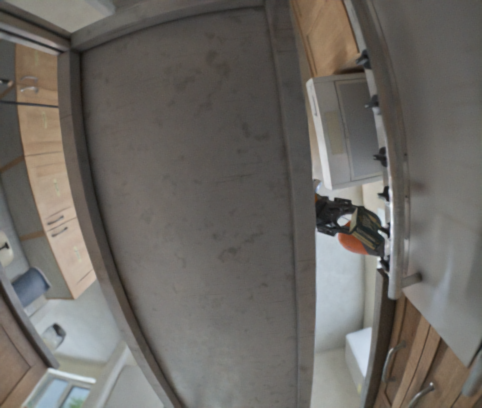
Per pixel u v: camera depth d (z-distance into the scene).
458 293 0.225
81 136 0.384
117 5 1.223
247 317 0.490
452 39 0.154
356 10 0.232
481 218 0.182
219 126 0.396
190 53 0.364
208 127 0.397
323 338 2.329
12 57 0.800
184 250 0.452
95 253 0.418
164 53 0.364
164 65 0.369
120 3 1.220
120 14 0.308
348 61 0.953
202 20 0.348
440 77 0.197
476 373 0.120
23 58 0.868
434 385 0.297
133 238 0.448
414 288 0.343
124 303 0.467
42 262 1.106
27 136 0.972
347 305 2.216
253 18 0.347
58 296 1.163
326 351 2.376
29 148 0.989
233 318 0.491
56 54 0.315
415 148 0.292
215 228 0.440
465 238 0.212
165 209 0.433
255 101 0.385
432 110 0.232
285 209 0.430
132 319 0.483
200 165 0.413
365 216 0.613
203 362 0.531
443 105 0.209
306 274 0.419
